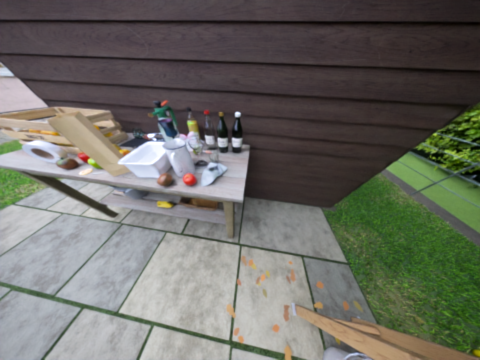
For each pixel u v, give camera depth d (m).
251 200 1.433
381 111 0.630
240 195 0.489
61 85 0.791
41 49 0.653
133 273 0.862
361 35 0.462
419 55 0.474
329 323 0.490
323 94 0.610
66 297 0.757
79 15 0.534
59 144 0.669
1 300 0.737
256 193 1.392
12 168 0.587
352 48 0.487
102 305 0.737
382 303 0.789
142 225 1.140
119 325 0.681
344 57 0.507
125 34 0.560
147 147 0.613
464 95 0.537
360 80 0.554
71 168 0.572
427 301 0.810
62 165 0.543
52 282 0.808
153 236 1.066
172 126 0.638
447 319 0.749
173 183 0.528
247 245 1.041
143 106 0.806
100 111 0.745
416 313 0.761
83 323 0.681
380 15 0.422
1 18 0.582
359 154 0.828
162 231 1.106
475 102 0.547
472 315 0.764
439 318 0.751
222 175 0.586
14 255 0.917
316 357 0.626
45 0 0.518
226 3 0.453
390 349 0.301
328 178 1.047
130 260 0.921
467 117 1.937
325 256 0.997
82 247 0.977
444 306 0.794
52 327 0.667
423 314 0.762
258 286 0.834
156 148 0.641
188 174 0.498
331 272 0.913
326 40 0.483
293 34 0.485
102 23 0.546
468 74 0.493
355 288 0.846
